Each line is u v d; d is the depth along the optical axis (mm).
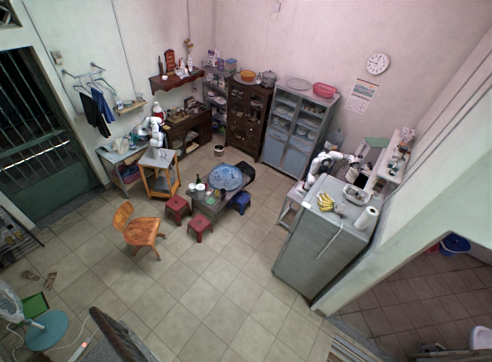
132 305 2797
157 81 3495
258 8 3500
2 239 2700
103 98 2830
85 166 3600
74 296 2799
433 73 2785
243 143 4700
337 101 3554
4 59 4039
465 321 3067
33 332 2493
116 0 2709
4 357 2288
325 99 3346
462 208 1268
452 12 2428
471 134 1325
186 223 3648
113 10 2733
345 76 3348
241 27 3818
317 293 3060
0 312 1773
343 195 2206
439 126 2059
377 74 3082
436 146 1777
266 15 3491
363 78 3233
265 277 3193
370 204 2192
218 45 4258
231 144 5136
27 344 2430
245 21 3724
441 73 2745
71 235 3320
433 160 1696
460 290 3355
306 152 3948
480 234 1291
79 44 2623
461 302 3236
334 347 2710
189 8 3538
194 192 3495
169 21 3375
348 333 2829
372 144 3291
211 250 3382
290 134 3926
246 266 3272
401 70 2943
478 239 1312
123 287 2923
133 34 3051
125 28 2935
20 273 2893
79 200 3736
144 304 2817
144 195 3937
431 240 1481
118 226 2674
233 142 4855
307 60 3521
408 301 3170
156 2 3093
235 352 2586
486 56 1866
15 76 4302
